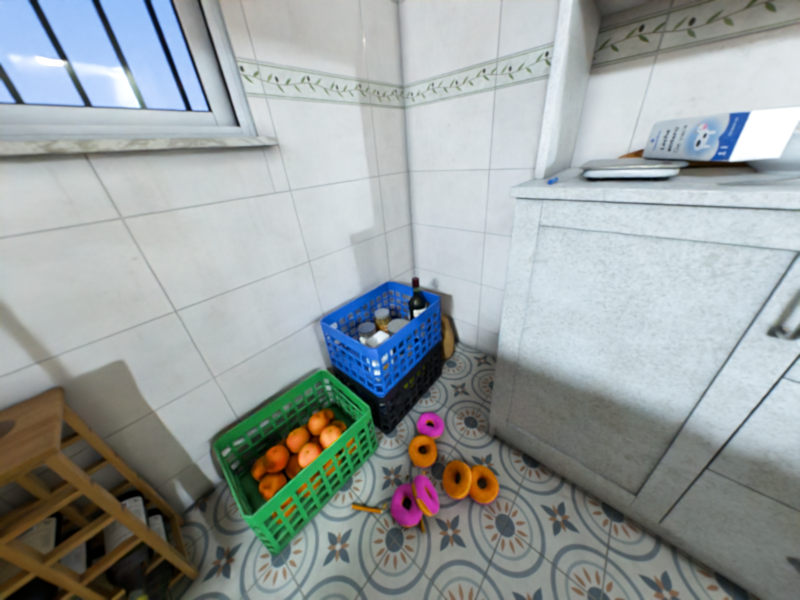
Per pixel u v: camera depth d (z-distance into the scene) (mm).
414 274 1467
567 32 497
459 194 1098
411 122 1111
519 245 599
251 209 760
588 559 667
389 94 1027
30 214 483
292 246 883
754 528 516
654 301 484
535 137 844
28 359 524
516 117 856
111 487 676
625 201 440
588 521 733
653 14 602
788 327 386
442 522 755
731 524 540
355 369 1022
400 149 1146
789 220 348
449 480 817
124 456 681
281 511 685
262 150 743
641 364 539
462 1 828
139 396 673
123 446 674
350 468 862
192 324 721
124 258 590
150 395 690
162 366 693
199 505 840
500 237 1055
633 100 674
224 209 710
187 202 648
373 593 643
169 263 651
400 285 1195
